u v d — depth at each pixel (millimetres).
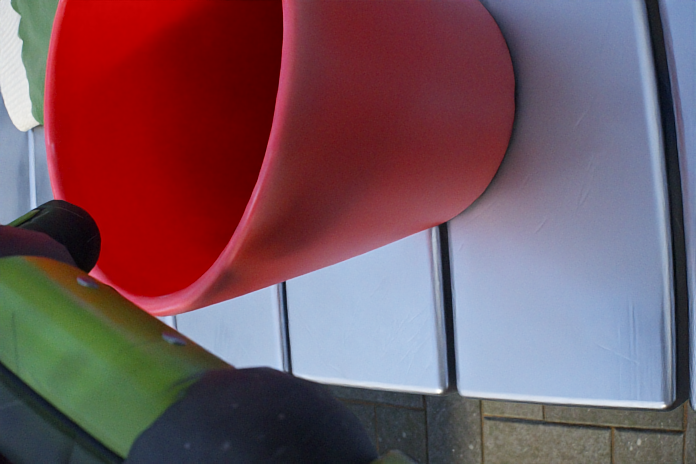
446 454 1147
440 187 193
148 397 56
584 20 197
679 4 177
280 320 290
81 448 55
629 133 190
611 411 953
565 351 205
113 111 217
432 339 238
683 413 883
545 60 206
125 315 64
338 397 1307
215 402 54
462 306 229
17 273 62
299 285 279
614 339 195
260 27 237
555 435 1013
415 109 168
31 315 60
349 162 155
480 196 224
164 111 227
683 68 178
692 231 179
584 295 201
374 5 154
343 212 164
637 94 187
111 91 216
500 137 207
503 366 220
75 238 119
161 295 170
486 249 223
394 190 175
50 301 61
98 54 212
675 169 189
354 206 166
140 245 202
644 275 188
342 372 266
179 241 208
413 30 166
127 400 55
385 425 1233
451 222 231
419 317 241
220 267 151
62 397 57
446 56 177
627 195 191
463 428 1124
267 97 249
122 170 215
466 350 229
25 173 455
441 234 238
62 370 57
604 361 197
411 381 244
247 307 301
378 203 174
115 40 213
